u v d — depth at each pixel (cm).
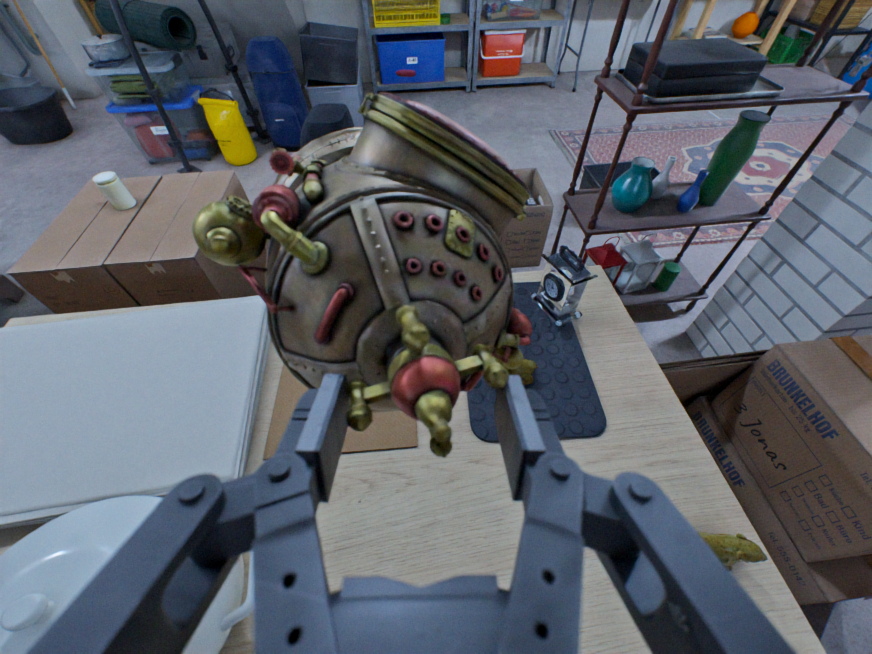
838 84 108.2
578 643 6.1
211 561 9.1
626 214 136.2
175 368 62.2
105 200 148.1
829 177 106.2
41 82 342.0
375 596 7.2
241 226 16.0
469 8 336.0
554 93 349.2
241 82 262.5
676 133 293.0
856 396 78.0
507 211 18.5
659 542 8.1
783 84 108.7
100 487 50.3
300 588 6.6
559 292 65.8
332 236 14.3
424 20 308.6
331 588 45.0
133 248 128.8
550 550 7.4
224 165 270.4
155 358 63.6
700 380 101.5
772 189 241.3
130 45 209.9
